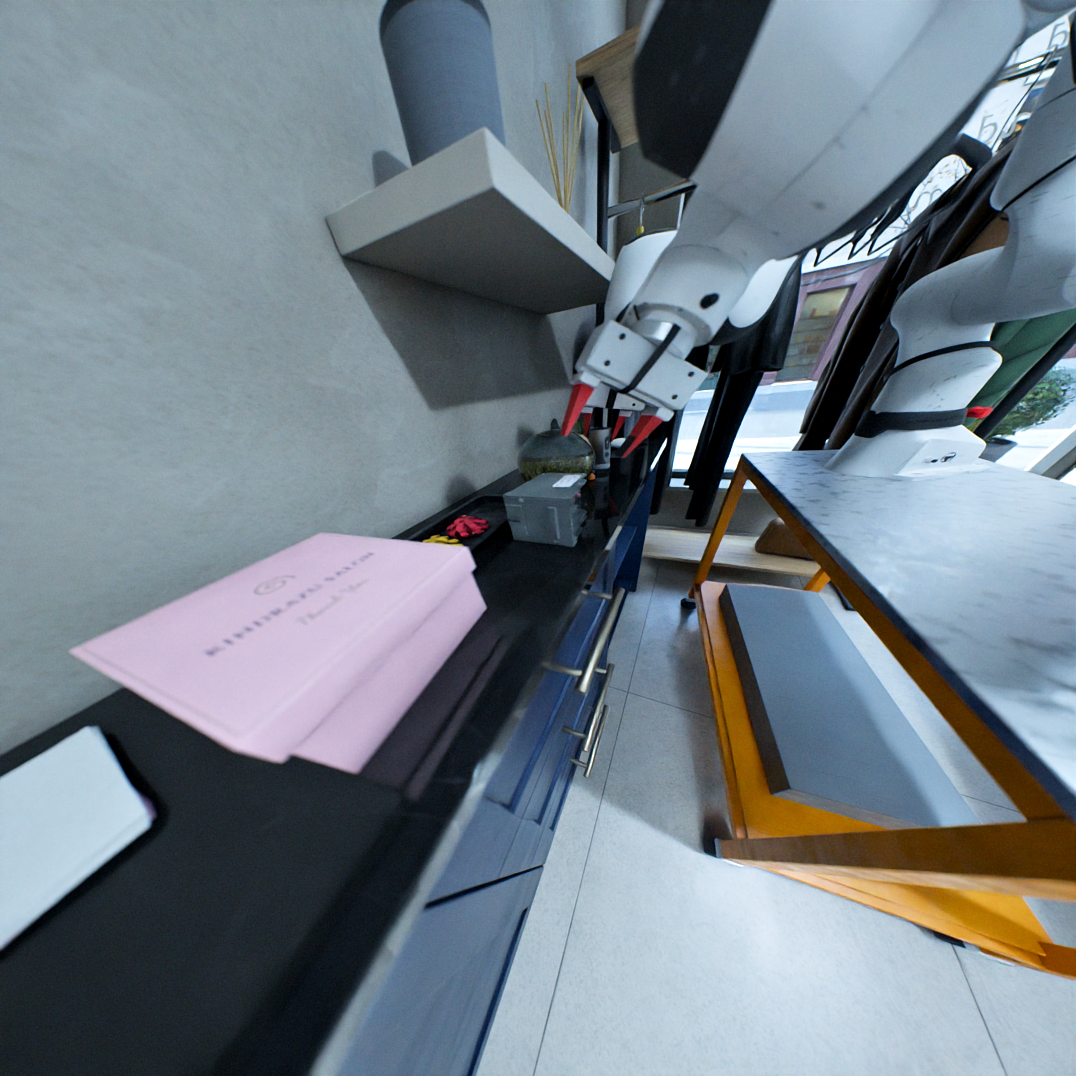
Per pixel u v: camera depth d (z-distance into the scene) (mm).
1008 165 352
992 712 201
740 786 592
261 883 134
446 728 187
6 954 124
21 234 182
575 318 906
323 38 282
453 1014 281
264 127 261
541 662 225
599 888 614
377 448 421
